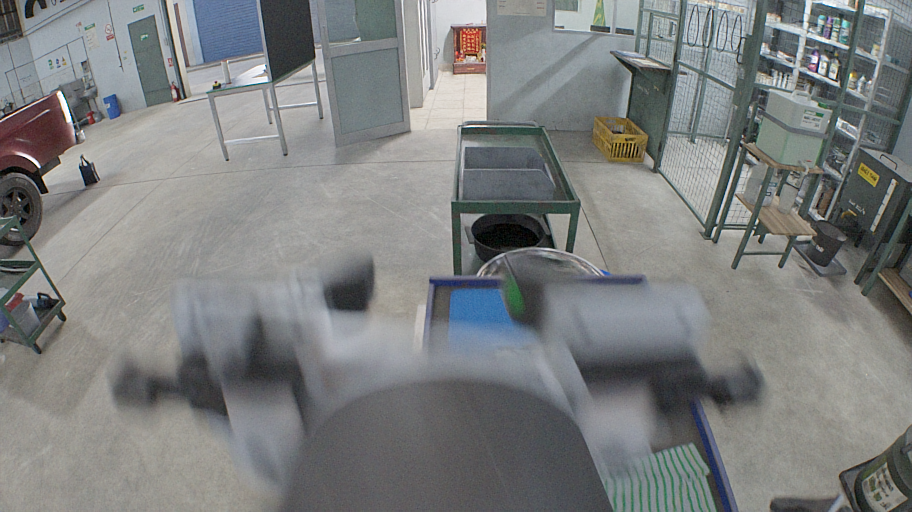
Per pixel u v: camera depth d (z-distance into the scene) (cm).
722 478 44.3
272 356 8.9
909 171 165.7
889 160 177.8
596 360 9.2
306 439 5.2
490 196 135.0
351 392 5.7
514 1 339.8
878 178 176.6
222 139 372.2
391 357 6.3
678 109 382.9
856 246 236.3
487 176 130.7
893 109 181.0
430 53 538.3
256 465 7.0
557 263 128.2
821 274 209.9
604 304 9.1
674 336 9.5
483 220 173.1
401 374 5.8
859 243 234.3
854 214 199.1
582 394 7.2
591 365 9.0
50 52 605.6
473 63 649.4
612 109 401.2
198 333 8.9
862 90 192.3
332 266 14.5
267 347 9.1
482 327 73.2
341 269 14.2
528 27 355.5
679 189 292.4
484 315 75.7
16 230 258.7
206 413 8.5
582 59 371.5
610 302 9.2
